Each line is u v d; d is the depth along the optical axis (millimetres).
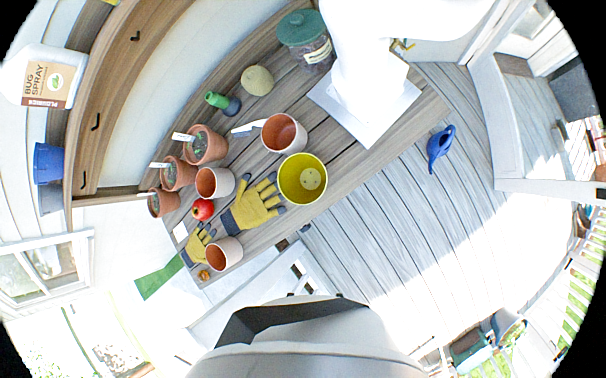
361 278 1212
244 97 481
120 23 102
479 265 877
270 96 453
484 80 659
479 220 882
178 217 612
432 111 322
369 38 155
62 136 200
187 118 479
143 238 1040
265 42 401
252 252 503
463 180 922
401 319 1106
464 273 925
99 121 247
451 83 877
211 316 500
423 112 330
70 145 164
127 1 84
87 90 135
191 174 520
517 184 561
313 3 329
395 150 362
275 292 1466
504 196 791
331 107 393
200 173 460
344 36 161
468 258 916
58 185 226
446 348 934
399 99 339
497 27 316
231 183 482
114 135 376
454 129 753
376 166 379
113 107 272
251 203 472
